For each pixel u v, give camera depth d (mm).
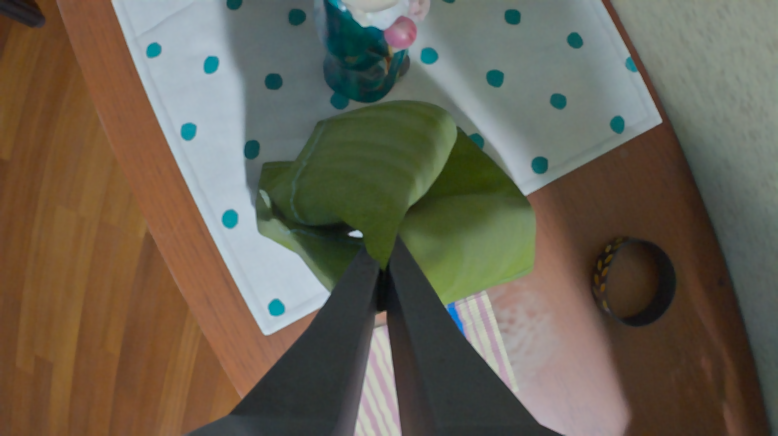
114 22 341
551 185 354
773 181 268
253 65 345
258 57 344
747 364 367
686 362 366
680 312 363
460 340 85
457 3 343
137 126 347
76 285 1207
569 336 362
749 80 250
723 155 311
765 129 255
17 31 1153
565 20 345
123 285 1208
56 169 1184
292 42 344
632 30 345
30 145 1178
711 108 300
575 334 362
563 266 358
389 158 154
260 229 311
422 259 140
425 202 206
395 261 105
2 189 1185
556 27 345
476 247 195
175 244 353
